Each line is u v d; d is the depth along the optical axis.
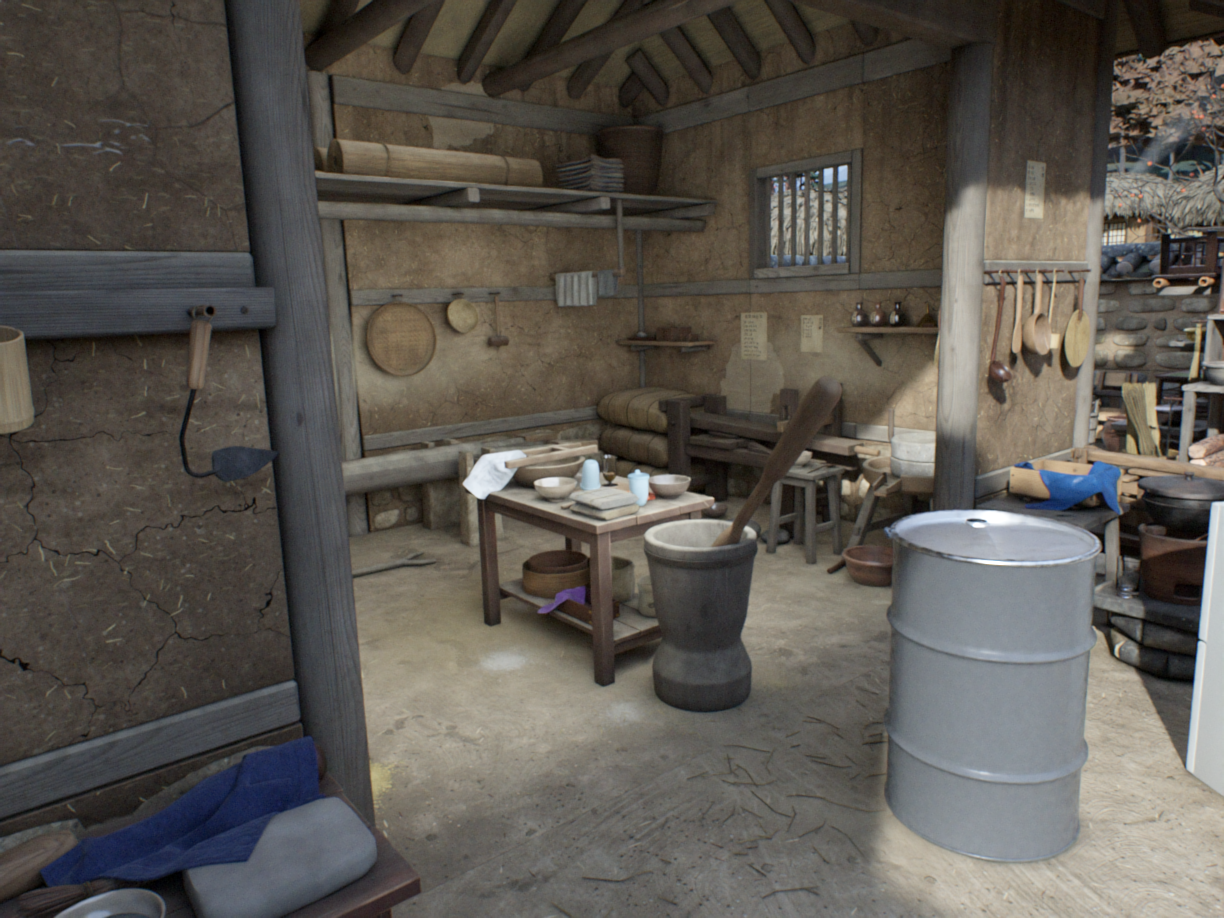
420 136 4.994
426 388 5.211
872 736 2.570
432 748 2.579
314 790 1.529
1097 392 7.190
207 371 1.552
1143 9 3.659
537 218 4.781
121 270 1.435
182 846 1.391
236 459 1.477
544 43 5.083
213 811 1.433
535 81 5.449
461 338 5.321
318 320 1.652
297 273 1.608
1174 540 2.829
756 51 5.067
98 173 1.410
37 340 1.385
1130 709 2.684
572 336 5.860
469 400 5.410
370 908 1.278
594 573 2.896
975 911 1.834
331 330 4.791
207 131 1.505
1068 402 3.851
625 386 6.214
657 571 2.735
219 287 1.534
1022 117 3.291
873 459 4.296
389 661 3.224
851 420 4.916
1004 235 3.311
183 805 1.424
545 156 5.551
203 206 1.516
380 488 4.616
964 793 1.991
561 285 5.574
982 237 3.159
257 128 1.548
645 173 5.394
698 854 2.050
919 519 2.270
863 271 4.720
